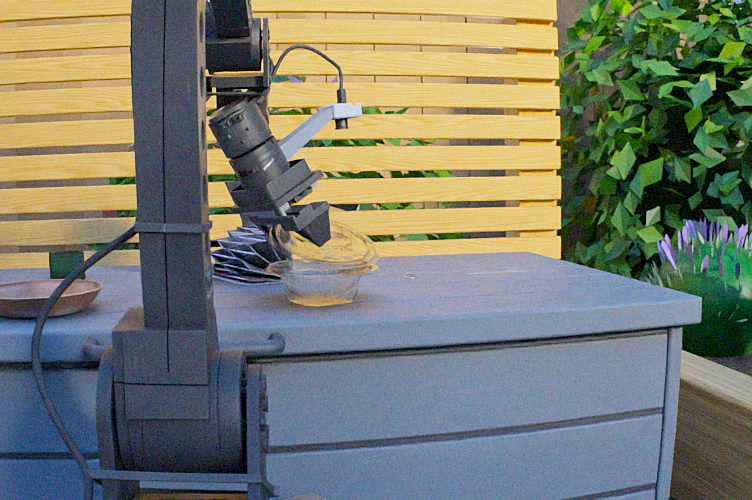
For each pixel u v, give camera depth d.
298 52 1.367
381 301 0.883
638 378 0.853
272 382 0.773
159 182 0.367
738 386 0.989
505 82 1.533
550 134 1.468
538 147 1.466
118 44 1.305
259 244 1.031
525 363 0.824
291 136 0.852
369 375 0.792
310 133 0.857
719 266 1.305
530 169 1.487
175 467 0.379
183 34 0.356
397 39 1.399
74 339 0.713
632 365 0.850
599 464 0.853
